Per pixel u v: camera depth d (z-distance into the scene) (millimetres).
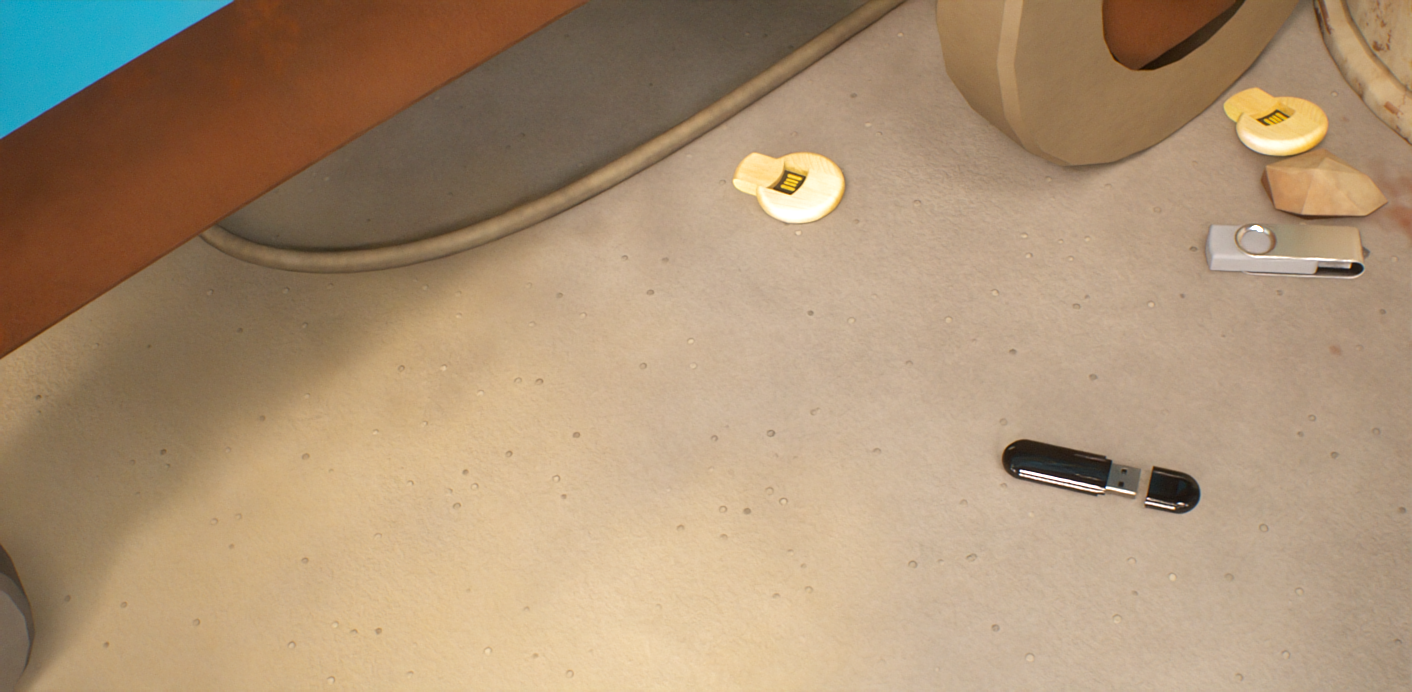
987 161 666
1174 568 531
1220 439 560
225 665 568
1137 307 604
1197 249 617
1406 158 629
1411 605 505
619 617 555
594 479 595
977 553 548
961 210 651
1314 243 592
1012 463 560
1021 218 642
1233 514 540
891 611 539
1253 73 674
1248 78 673
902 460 578
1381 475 539
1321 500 537
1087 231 632
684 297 645
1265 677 499
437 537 590
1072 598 531
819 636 538
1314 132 618
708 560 565
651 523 578
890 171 671
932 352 607
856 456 582
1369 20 644
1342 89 660
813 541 562
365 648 563
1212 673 504
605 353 633
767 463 587
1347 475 541
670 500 584
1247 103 647
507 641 556
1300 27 688
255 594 586
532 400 624
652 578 563
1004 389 590
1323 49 677
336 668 560
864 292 631
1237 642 509
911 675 523
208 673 567
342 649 565
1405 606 505
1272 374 574
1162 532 540
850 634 536
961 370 599
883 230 650
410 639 563
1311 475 544
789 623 543
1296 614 511
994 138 674
